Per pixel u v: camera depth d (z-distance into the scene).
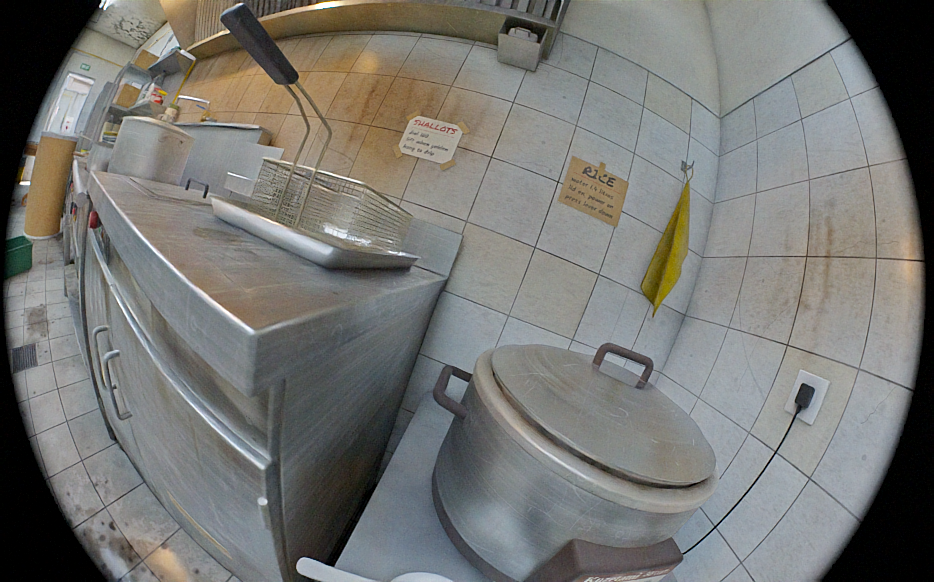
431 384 0.765
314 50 0.713
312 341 0.157
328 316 0.169
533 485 0.223
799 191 0.275
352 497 0.487
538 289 0.715
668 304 0.681
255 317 0.113
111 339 0.167
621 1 0.579
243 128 0.687
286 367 0.134
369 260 0.360
